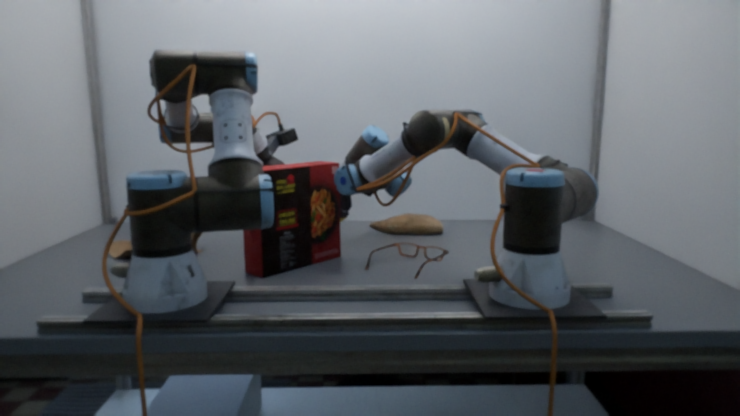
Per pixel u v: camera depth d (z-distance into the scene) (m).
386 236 1.414
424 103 1.547
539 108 1.555
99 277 1.078
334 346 0.807
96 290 0.939
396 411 1.515
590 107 1.557
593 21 1.513
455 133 0.996
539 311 0.819
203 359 0.818
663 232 1.234
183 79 0.907
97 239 1.393
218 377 1.414
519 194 0.826
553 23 1.512
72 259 1.208
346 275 1.085
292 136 1.306
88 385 2.102
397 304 0.924
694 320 0.850
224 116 0.898
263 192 0.854
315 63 1.521
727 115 1.015
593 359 0.837
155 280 0.818
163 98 0.957
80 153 1.458
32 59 1.249
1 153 1.139
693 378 1.399
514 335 0.808
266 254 1.067
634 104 1.362
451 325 0.816
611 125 1.489
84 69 1.482
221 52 0.934
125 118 1.541
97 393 2.047
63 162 1.375
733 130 0.999
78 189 1.446
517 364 0.828
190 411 1.255
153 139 1.553
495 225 0.821
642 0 1.320
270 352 0.817
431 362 0.829
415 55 1.522
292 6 1.492
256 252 1.070
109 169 1.567
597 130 1.554
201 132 1.112
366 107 1.546
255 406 1.453
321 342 0.805
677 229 1.179
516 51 1.525
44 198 1.292
